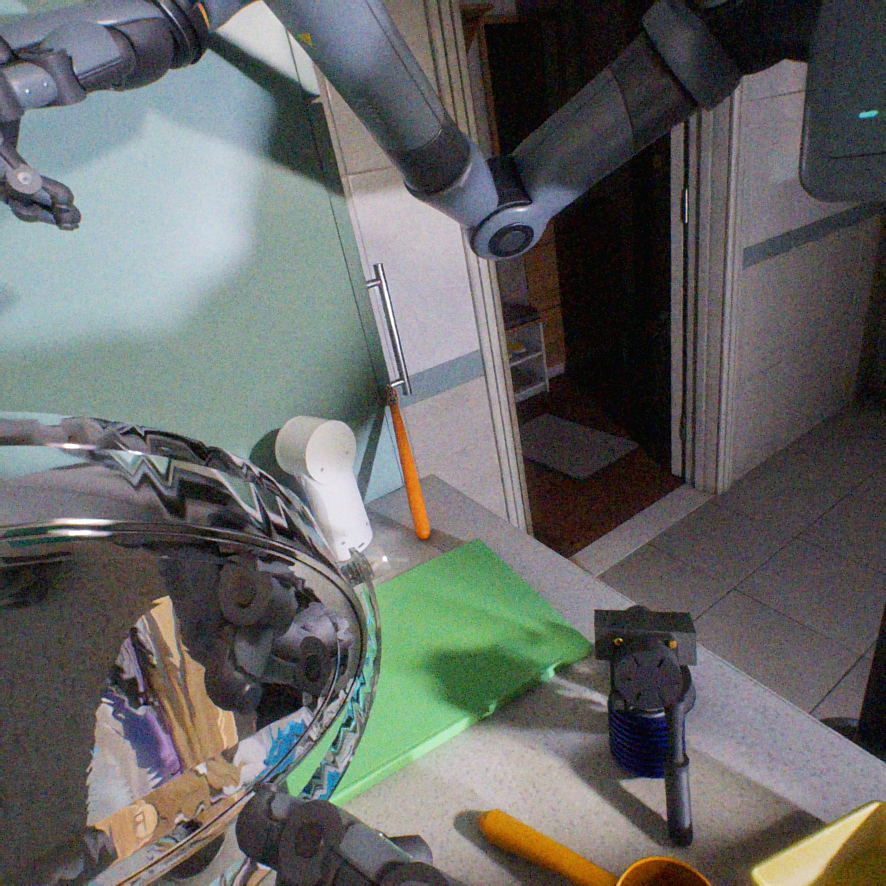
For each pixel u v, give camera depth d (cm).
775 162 165.1
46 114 41.4
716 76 48.8
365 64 40.9
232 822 18.9
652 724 30.9
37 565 9.1
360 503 57.7
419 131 47.5
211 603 12.1
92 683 11.9
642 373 236.2
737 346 179.2
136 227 46.4
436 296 114.7
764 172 163.5
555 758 34.8
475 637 43.6
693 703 35.8
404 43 43.0
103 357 47.8
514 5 278.6
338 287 57.4
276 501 13.3
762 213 168.8
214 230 49.7
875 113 37.5
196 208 48.4
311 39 38.7
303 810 14.7
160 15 33.5
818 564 163.1
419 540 58.2
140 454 10.9
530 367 320.6
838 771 31.2
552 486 226.5
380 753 36.1
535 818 31.9
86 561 9.5
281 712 16.8
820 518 180.7
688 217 168.7
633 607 34.4
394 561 55.8
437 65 99.9
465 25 259.8
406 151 49.0
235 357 53.8
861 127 38.6
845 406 242.2
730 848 28.9
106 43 30.8
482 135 289.4
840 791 30.3
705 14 45.6
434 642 43.9
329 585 13.6
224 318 52.2
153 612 11.4
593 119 52.8
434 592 49.1
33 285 43.8
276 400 57.2
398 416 61.9
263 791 15.8
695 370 187.8
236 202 50.0
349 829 14.3
